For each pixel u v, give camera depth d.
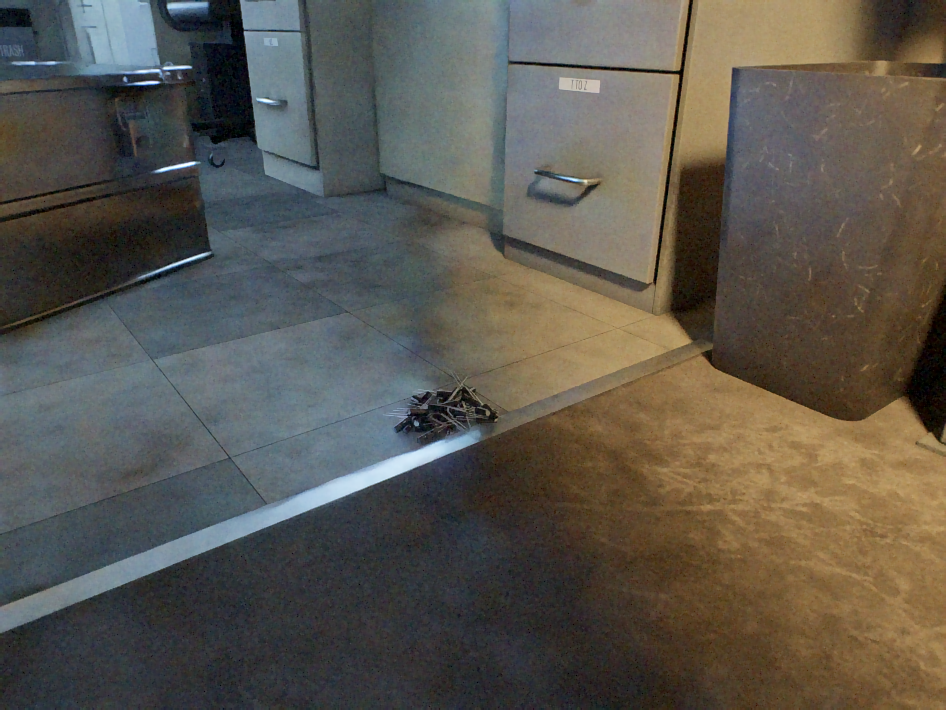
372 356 0.982
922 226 0.701
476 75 1.456
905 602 0.566
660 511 0.671
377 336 1.045
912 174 0.682
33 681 0.492
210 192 1.936
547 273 1.314
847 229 0.748
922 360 0.868
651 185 1.049
